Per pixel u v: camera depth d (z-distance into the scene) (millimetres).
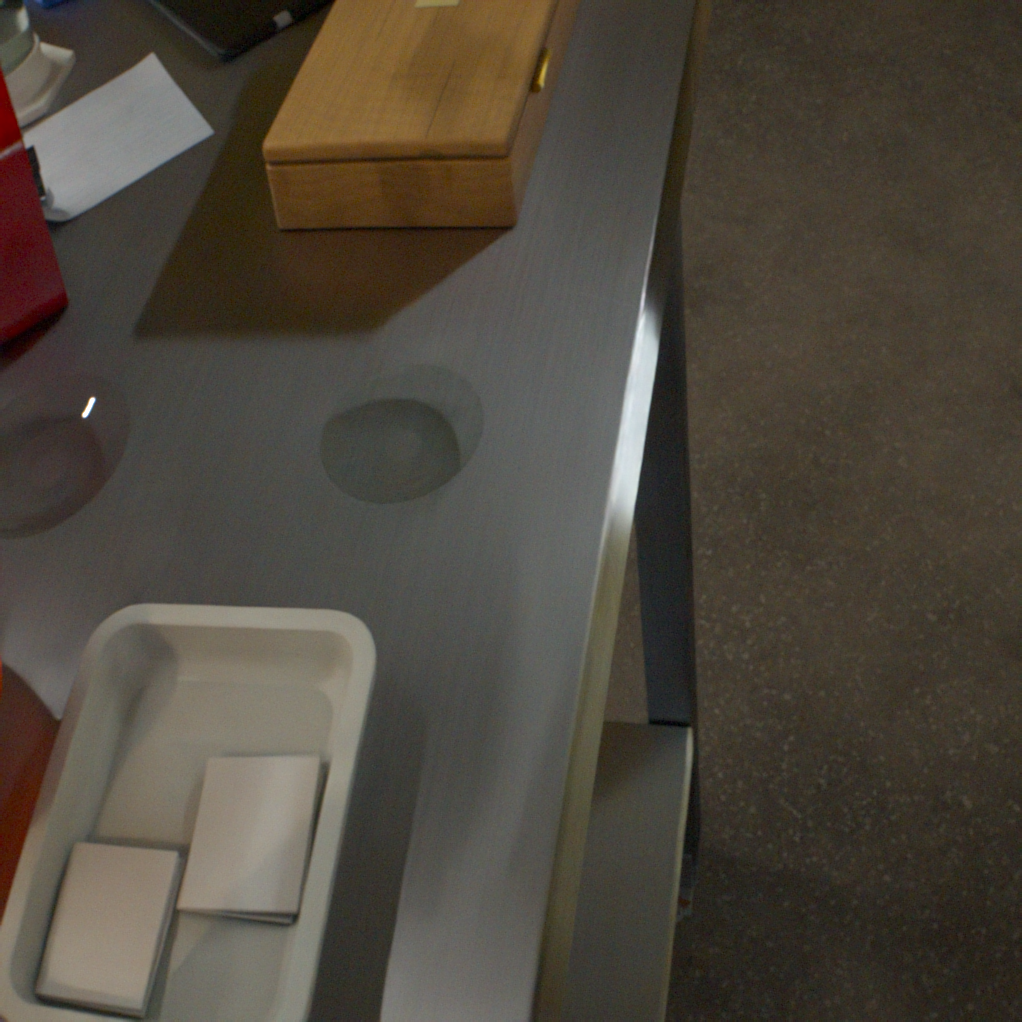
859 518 1680
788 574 1637
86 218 633
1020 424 1759
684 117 665
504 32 620
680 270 963
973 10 2338
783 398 1795
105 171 654
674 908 1165
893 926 1387
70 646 485
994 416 1768
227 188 635
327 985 410
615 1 710
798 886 1416
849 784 1479
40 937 410
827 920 1394
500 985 409
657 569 1127
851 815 1459
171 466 532
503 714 461
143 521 517
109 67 717
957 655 1565
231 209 625
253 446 535
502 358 555
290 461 530
